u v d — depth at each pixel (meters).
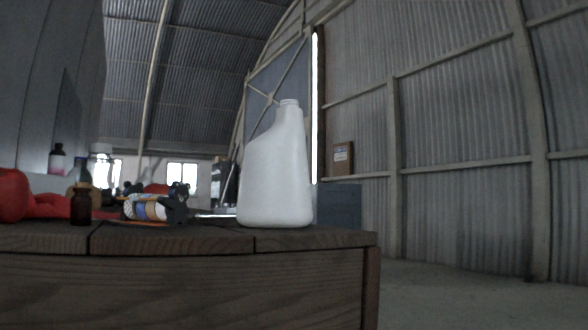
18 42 0.862
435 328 1.511
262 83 7.579
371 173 4.192
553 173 2.267
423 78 3.555
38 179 0.677
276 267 0.358
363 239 0.405
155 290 0.304
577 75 2.079
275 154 0.444
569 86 2.144
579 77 2.070
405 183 3.756
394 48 4.004
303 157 0.462
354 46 4.743
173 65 7.711
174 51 7.504
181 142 9.098
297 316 0.363
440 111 3.354
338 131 5.015
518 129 2.569
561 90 2.206
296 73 6.048
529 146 2.475
